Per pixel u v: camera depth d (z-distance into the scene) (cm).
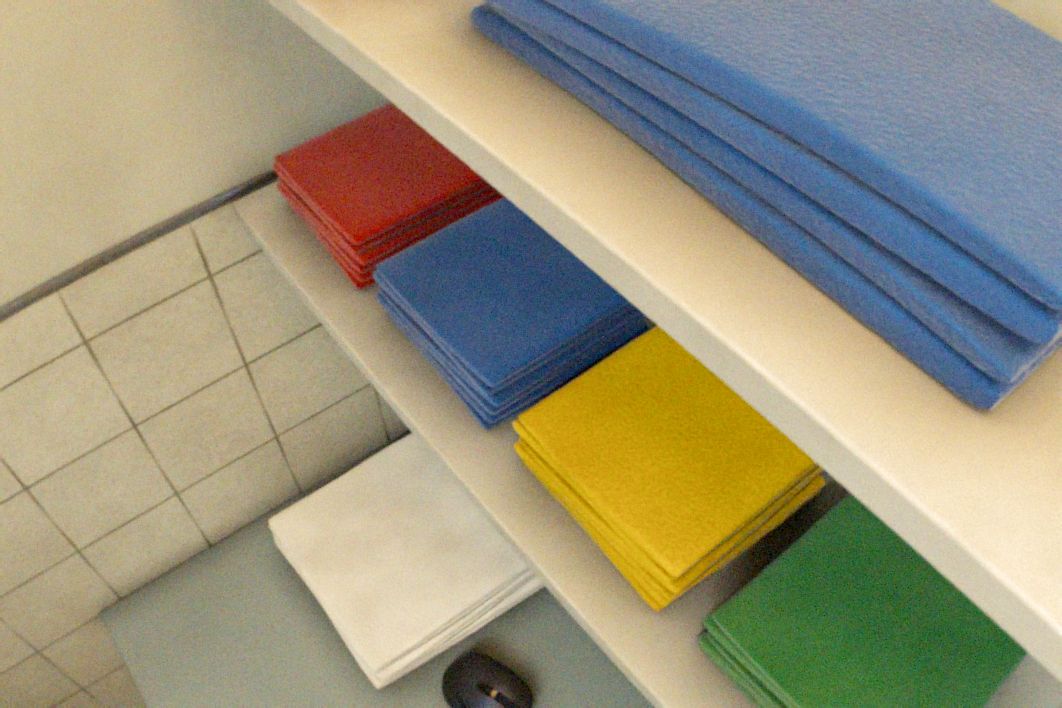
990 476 25.9
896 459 26.4
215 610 113.7
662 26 31.7
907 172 26.3
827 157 28.3
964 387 27.3
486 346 65.6
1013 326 25.4
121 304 86.9
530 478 65.9
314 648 110.7
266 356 105.3
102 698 125.0
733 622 51.7
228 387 104.3
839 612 51.9
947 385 27.9
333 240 77.9
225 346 100.1
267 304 100.4
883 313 28.9
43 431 89.4
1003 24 33.2
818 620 51.7
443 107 38.3
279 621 113.0
